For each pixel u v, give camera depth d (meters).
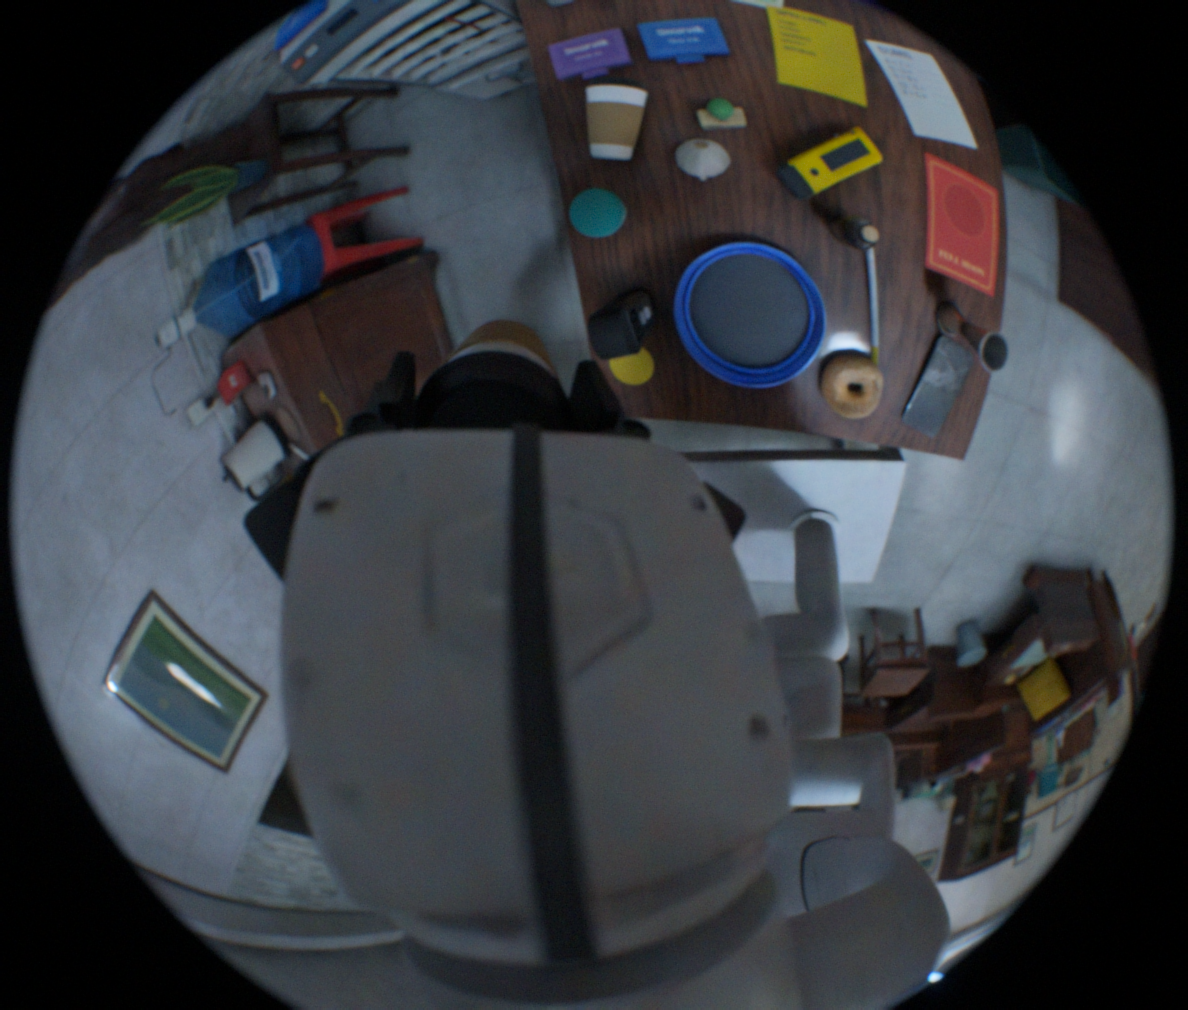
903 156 0.162
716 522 0.088
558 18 0.144
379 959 0.695
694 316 0.423
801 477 0.668
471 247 1.113
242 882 0.437
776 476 0.689
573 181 0.340
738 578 0.079
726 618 0.070
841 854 0.111
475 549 0.066
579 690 0.053
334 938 0.588
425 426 0.133
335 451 0.072
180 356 0.593
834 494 0.661
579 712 0.051
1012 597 1.148
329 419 0.903
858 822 0.187
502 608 0.060
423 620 0.054
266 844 0.714
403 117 0.710
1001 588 1.163
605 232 0.352
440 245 1.129
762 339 0.408
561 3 0.118
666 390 0.512
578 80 0.228
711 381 0.479
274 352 0.669
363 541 0.060
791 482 0.684
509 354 0.131
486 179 0.906
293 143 0.584
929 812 1.657
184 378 0.634
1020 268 0.385
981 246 0.177
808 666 0.468
